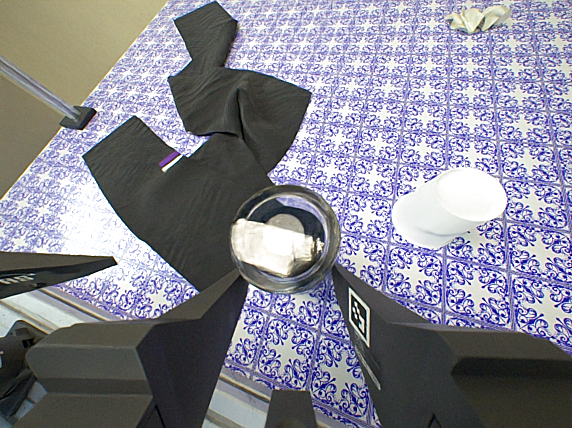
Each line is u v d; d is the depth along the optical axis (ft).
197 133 1.144
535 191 0.762
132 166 1.145
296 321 0.723
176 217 0.951
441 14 1.229
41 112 5.416
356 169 0.918
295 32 1.402
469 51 1.080
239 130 1.050
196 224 0.920
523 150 0.829
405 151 0.913
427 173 0.857
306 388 0.646
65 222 1.075
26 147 5.297
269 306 0.756
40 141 5.513
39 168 1.280
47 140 5.637
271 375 0.674
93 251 0.976
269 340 0.714
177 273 0.864
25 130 5.218
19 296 0.794
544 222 0.718
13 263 0.282
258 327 0.735
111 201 1.071
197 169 1.027
